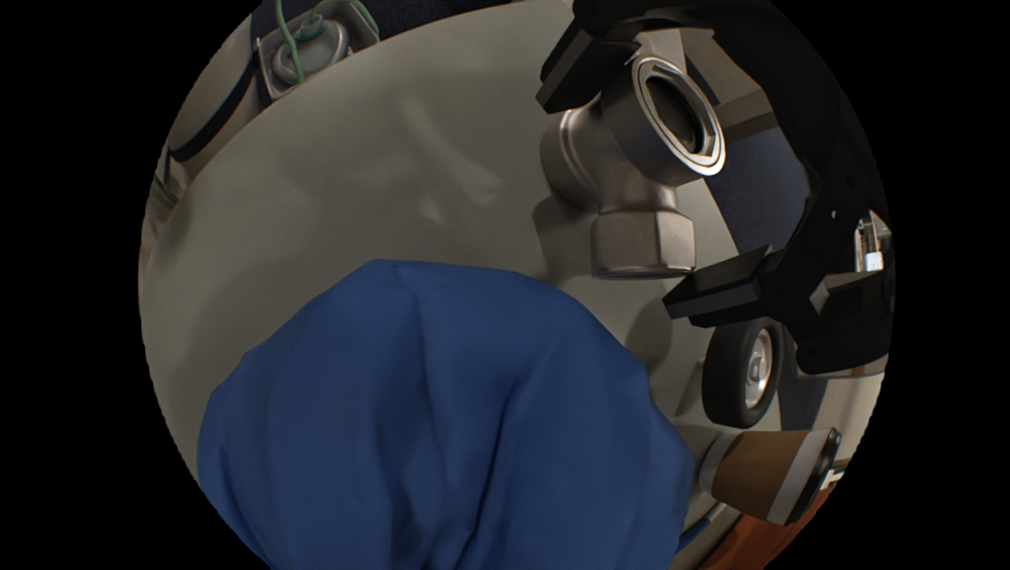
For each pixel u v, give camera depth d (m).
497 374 0.076
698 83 1.292
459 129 0.120
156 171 0.168
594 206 0.132
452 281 0.079
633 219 0.098
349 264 0.103
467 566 0.055
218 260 0.081
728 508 0.192
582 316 0.092
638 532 0.060
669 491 0.070
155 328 0.057
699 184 0.176
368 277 0.067
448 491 0.054
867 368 1.024
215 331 0.078
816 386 2.404
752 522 0.176
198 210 0.075
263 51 0.228
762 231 1.680
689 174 0.090
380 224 0.108
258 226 0.089
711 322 0.091
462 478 0.057
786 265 0.057
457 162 0.120
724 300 0.079
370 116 0.107
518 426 0.075
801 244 0.051
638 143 0.089
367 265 0.074
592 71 0.087
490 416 0.069
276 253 0.092
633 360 0.086
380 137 0.108
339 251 0.102
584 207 0.135
